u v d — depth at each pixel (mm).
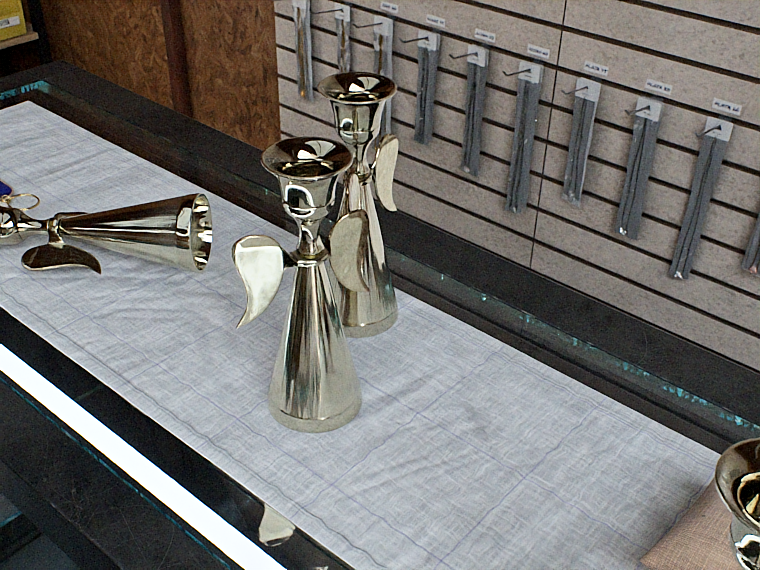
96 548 452
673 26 1583
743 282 1705
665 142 1701
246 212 715
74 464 494
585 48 1714
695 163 1666
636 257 1840
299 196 443
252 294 486
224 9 2426
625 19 1636
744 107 1561
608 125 1758
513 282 642
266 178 761
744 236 1663
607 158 1785
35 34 2805
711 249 1719
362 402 538
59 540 489
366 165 543
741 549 281
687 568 405
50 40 3106
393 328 596
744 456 286
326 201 450
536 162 1904
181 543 452
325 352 496
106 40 2874
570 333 596
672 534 415
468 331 595
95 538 454
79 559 479
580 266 1945
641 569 444
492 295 629
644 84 1666
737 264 1697
